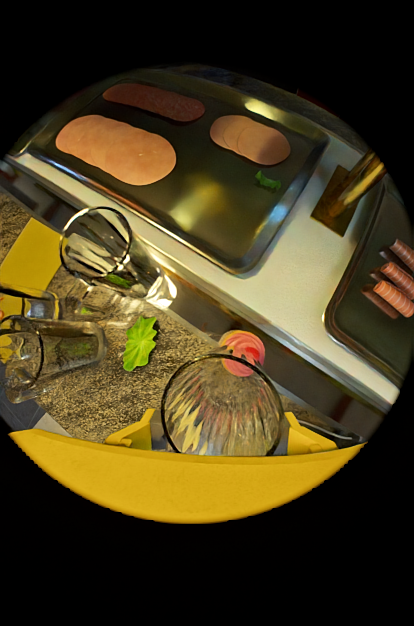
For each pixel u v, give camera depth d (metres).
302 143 0.318
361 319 0.263
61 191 0.357
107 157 0.333
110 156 0.333
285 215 0.278
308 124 0.306
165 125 0.345
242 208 0.304
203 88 0.348
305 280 0.280
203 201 0.310
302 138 0.320
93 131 0.348
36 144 0.357
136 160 0.328
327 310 0.252
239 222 0.300
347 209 0.264
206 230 0.302
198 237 0.301
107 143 0.339
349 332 0.261
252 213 0.301
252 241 0.294
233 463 0.070
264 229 0.292
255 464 0.069
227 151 0.324
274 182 0.300
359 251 0.264
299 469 0.063
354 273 0.274
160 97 0.354
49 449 0.073
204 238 0.300
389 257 0.273
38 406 1.201
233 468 0.068
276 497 0.052
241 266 0.272
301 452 0.092
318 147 0.306
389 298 0.247
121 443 0.091
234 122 0.326
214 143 0.329
